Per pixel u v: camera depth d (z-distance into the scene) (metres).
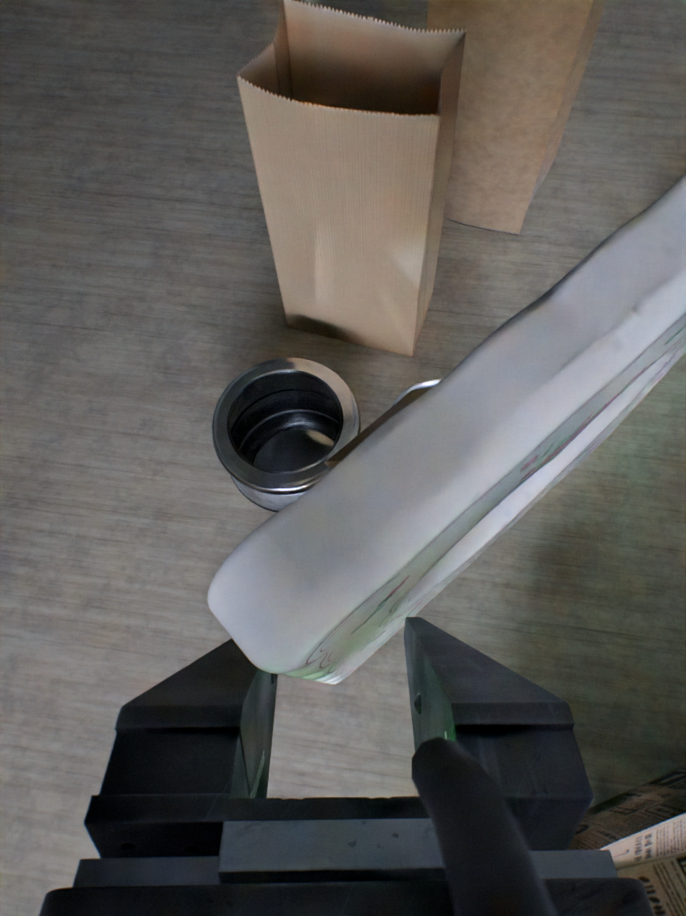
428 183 0.432
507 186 0.636
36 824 0.488
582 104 0.762
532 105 0.553
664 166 0.724
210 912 0.104
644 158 0.729
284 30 0.442
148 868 0.113
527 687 0.147
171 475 0.593
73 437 0.609
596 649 0.529
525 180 0.625
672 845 0.387
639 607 0.542
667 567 0.554
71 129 0.760
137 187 0.724
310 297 0.582
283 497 0.538
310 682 0.523
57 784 0.498
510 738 0.132
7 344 0.649
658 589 0.547
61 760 0.504
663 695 0.515
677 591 0.546
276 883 0.112
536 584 0.550
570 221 0.697
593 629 0.536
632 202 0.705
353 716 0.513
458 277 0.671
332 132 0.408
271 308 0.660
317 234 0.499
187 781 0.124
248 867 0.109
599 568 0.555
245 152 0.742
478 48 0.520
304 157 0.433
